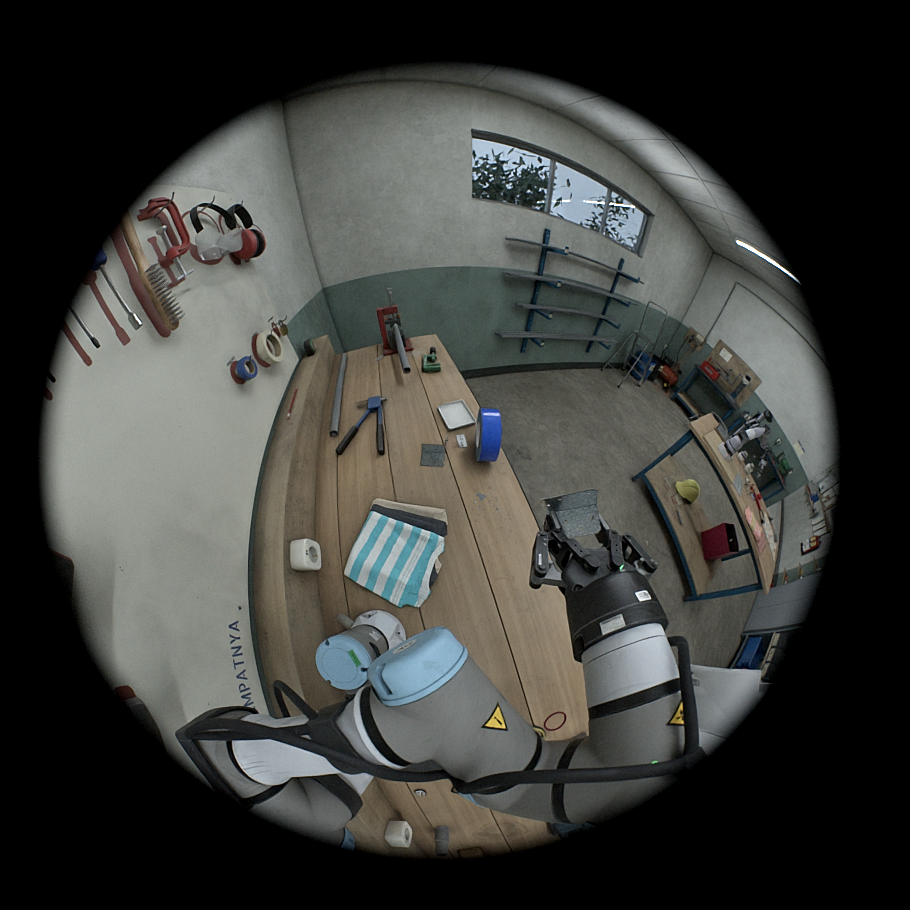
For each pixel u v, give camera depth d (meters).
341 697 0.260
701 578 0.719
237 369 0.326
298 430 0.529
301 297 0.745
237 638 0.179
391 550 0.453
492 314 1.608
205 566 0.187
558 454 1.647
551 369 2.347
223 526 0.258
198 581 0.161
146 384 0.108
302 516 0.457
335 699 0.241
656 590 0.920
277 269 0.487
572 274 1.274
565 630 0.344
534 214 0.813
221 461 0.287
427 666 0.073
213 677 0.089
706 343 1.358
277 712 0.142
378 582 0.416
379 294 1.255
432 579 0.429
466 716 0.055
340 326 1.376
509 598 0.405
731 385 1.142
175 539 0.145
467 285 1.338
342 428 0.699
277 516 0.381
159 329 0.108
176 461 0.175
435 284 1.289
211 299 0.213
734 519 0.987
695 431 0.760
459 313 1.551
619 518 1.295
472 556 0.466
